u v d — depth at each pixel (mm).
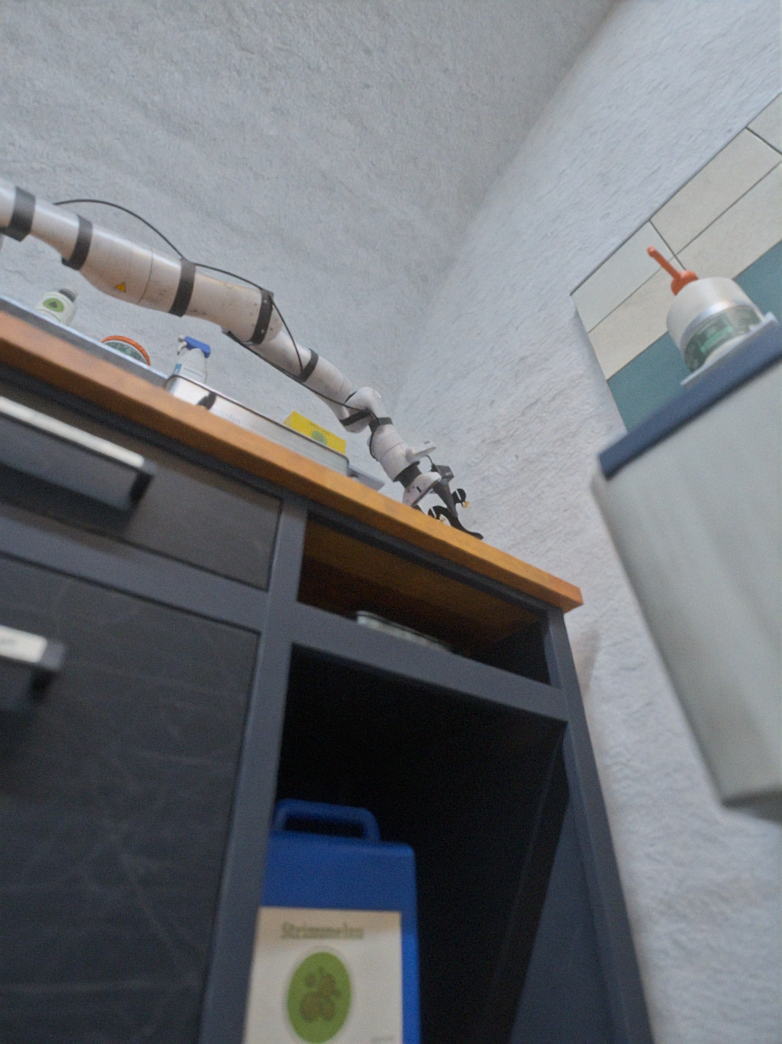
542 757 735
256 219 1547
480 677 628
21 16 1247
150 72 1381
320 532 665
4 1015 270
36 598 391
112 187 1371
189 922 344
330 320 1687
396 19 1516
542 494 1064
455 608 811
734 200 887
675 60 1243
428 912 791
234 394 1487
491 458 1253
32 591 392
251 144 1512
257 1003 452
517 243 1542
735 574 280
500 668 864
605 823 623
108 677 393
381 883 566
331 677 673
